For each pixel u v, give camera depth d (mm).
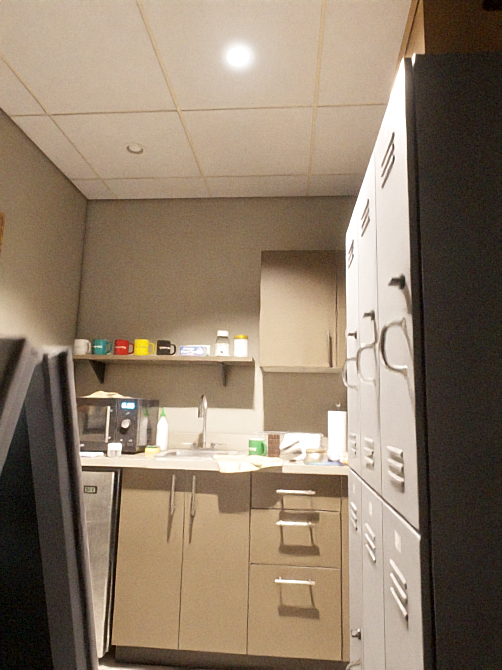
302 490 2073
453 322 780
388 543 953
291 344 2445
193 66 1822
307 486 2074
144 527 2104
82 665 524
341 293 2467
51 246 2576
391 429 936
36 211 2421
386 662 961
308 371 2669
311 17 1582
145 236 2959
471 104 841
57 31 1668
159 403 2776
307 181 2726
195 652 2066
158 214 2976
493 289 784
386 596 967
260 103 2033
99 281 2935
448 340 776
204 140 2325
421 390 768
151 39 1700
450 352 773
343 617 1975
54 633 507
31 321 2385
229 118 2144
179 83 1920
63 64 1829
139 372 2818
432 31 945
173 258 2919
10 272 2202
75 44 1726
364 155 2425
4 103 2076
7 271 2178
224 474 2113
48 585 497
